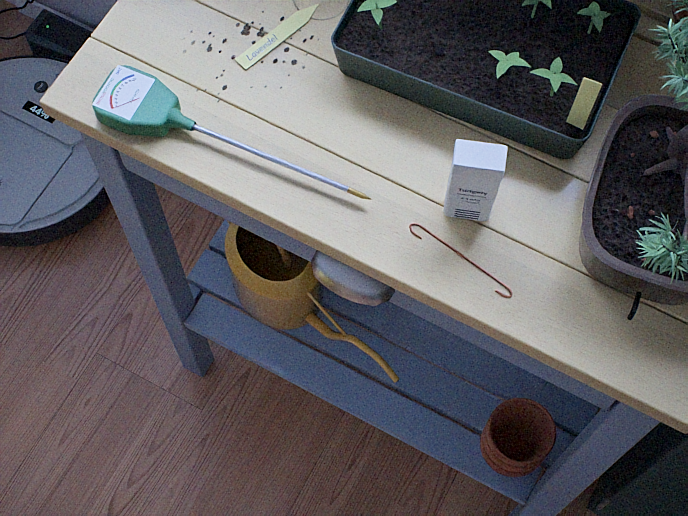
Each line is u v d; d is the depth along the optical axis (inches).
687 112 34.14
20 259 68.17
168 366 65.45
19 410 64.21
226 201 35.65
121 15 37.97
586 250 32.95
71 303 67.02
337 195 35.21
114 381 65.02
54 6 72.81
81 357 65.60
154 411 64.31
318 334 56.06
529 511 53.14
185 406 64.46
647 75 37.28
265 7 38.20
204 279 57.22
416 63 35.41
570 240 34.68
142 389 64.85
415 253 34.41
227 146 35.89
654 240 26.85
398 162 35.74
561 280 34.11
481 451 51.37
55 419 64.02
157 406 64.43
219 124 36.23
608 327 33.49
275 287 51.65
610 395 33.33
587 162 35.85
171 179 38.63
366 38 35.86
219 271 57.42
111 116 35.34
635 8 36.10
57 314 66.71
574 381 35.82
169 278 51.04
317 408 64.53
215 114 36.39
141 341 66.08
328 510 62.09
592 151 36.02
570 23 36.18
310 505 62.19
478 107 34.68
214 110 36.45
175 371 65.33
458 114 35.82
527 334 33.36
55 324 66.44
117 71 35.99
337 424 64.15
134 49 37.40
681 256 26.66
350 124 36.31
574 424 54.32
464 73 35.36
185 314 56.01
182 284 53.25
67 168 66.98
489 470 53.31
